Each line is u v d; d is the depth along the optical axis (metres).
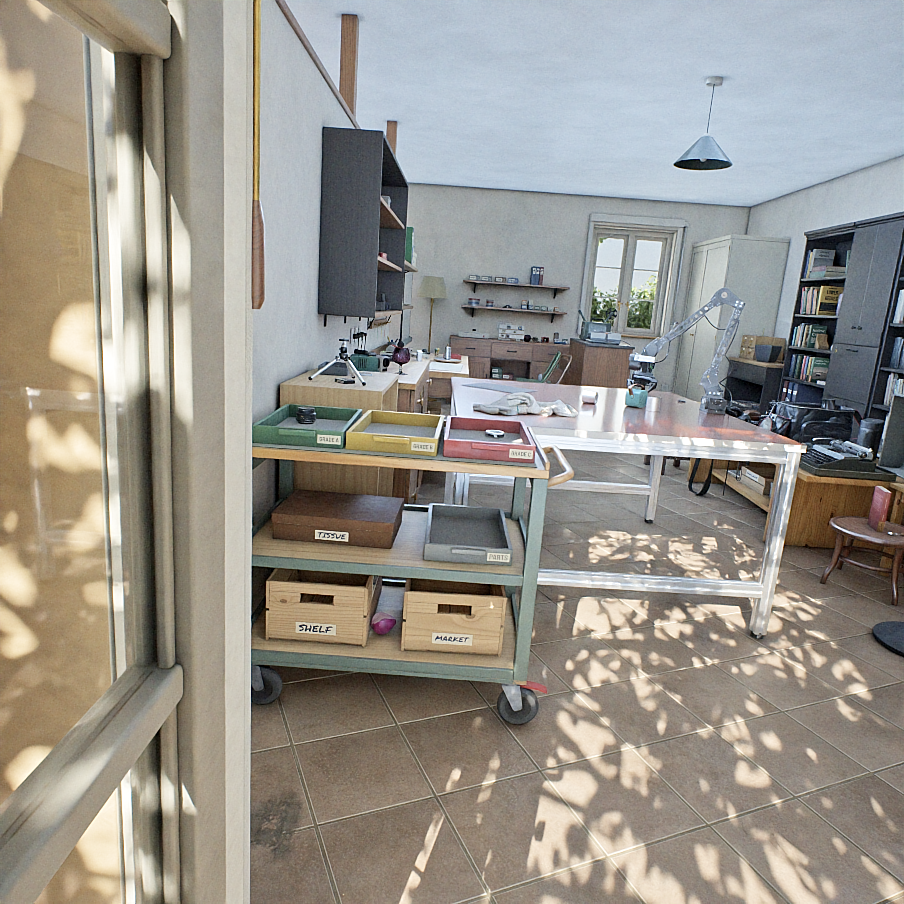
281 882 1.415
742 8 3.010
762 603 2.632
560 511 4.170
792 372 6.250
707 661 2.463
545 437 2.474
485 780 1.763
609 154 5.947
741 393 7.338
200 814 0.436
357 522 1.980
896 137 4.806
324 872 1.447
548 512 4.132
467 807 1.664
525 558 1.853
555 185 7.615
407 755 1.838
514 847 1.551
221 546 0.438
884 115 4.341
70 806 0.291
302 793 1.671
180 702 0.413
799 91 4.014
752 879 1.510
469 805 1.671
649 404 3.103
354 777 1.739
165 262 0.351
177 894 0.436
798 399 6.096
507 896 1.421
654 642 2.578
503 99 4.588
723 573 3.338
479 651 1.996
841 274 5.773
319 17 3.445
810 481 3.434
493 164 6.725
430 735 1.930
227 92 0.390
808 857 1.585
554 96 4.443
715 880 1.500
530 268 8.303
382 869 1.466
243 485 0.475
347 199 2.821
